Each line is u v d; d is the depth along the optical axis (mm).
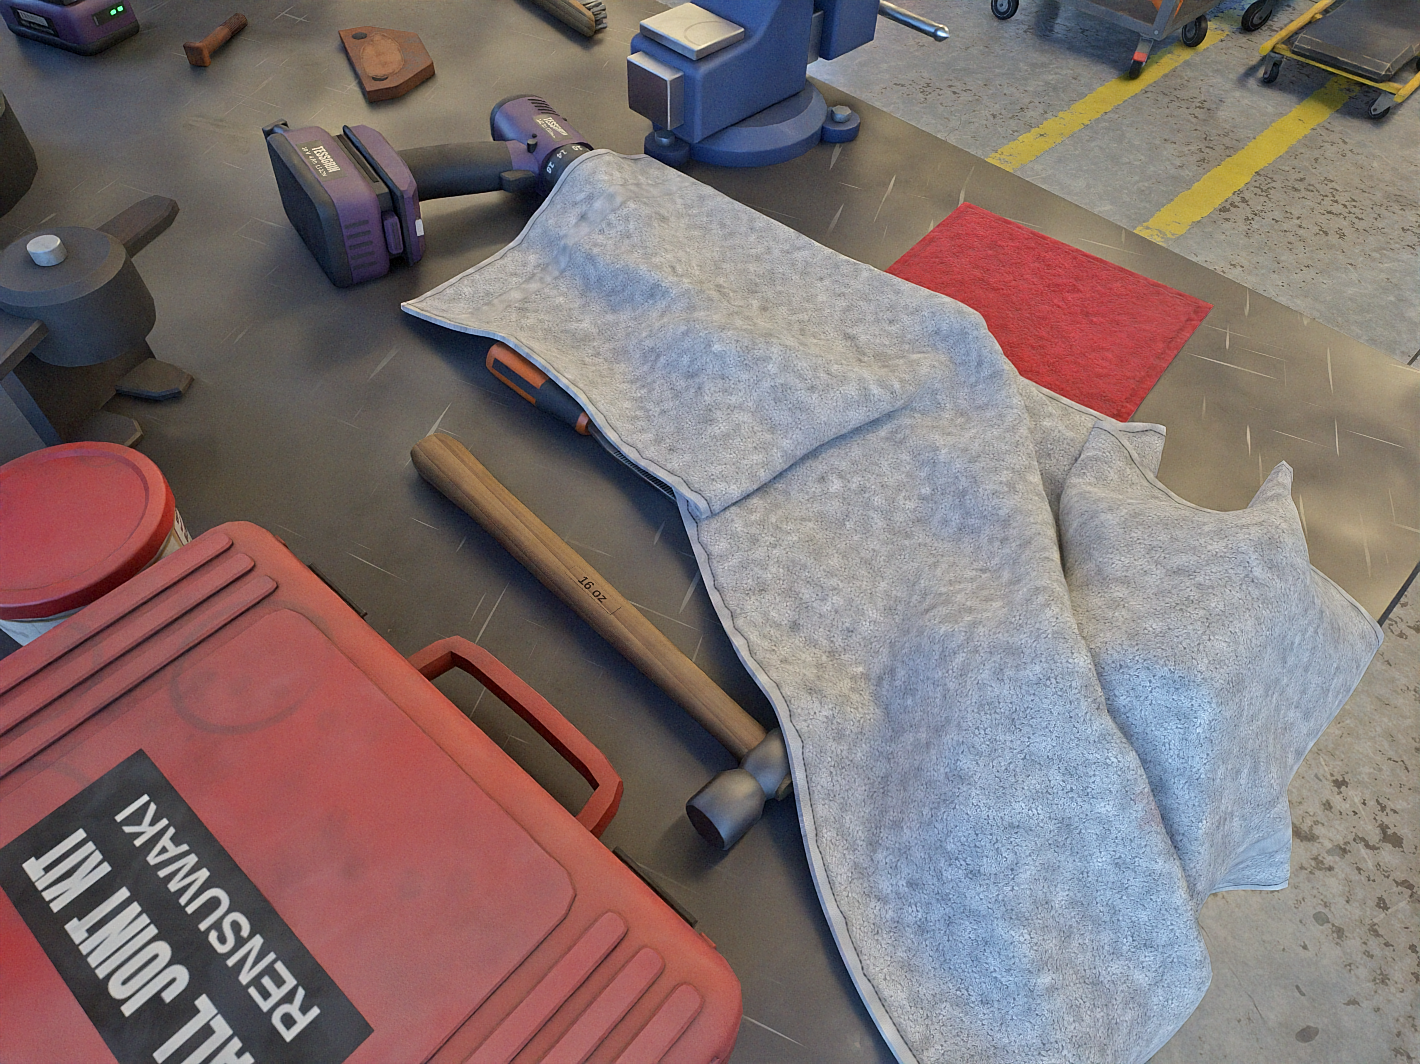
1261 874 517
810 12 846
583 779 504
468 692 534
